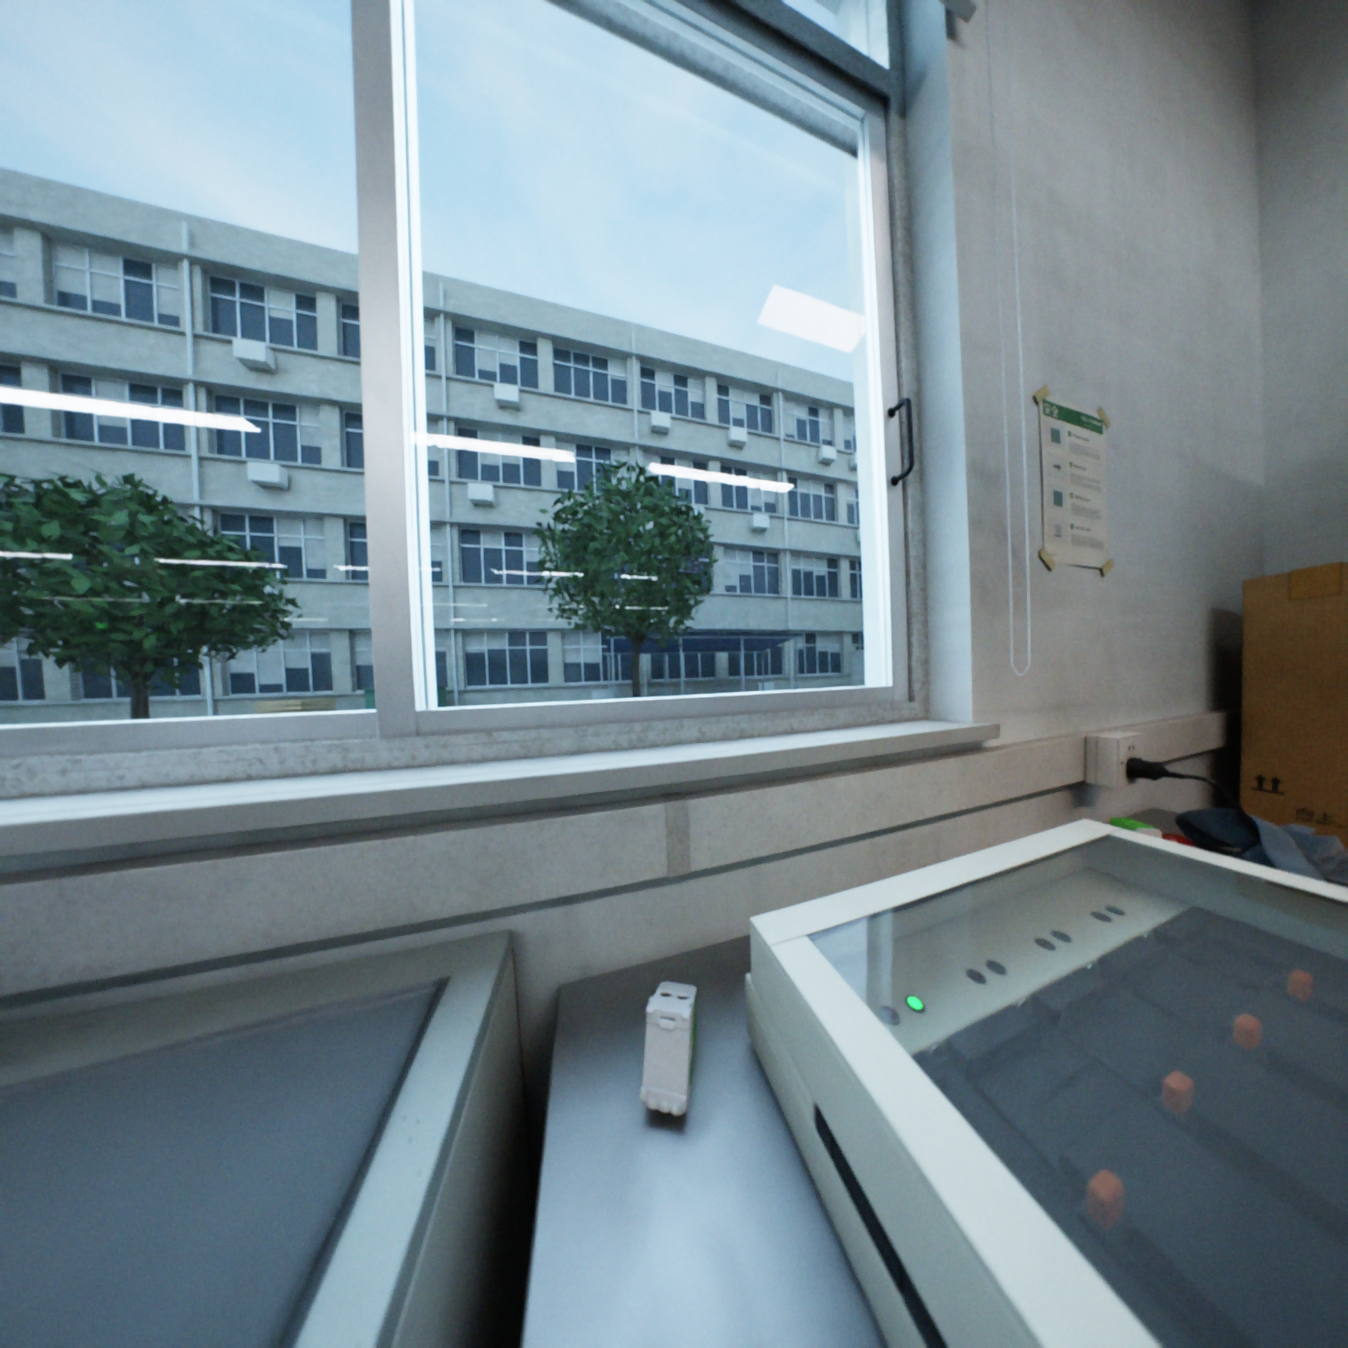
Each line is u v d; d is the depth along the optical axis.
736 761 0.341
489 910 0.298
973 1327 0.091
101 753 0.291
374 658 0.331
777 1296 0.138
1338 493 0.684
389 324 0.329
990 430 0.477
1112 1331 0.076
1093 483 0.554
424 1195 0.133
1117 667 0.583
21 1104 0.157
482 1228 0.185
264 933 0.232
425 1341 0.125
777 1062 0.201
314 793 0.249
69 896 0.203
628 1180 0.176
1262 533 0.767
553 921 0.314
